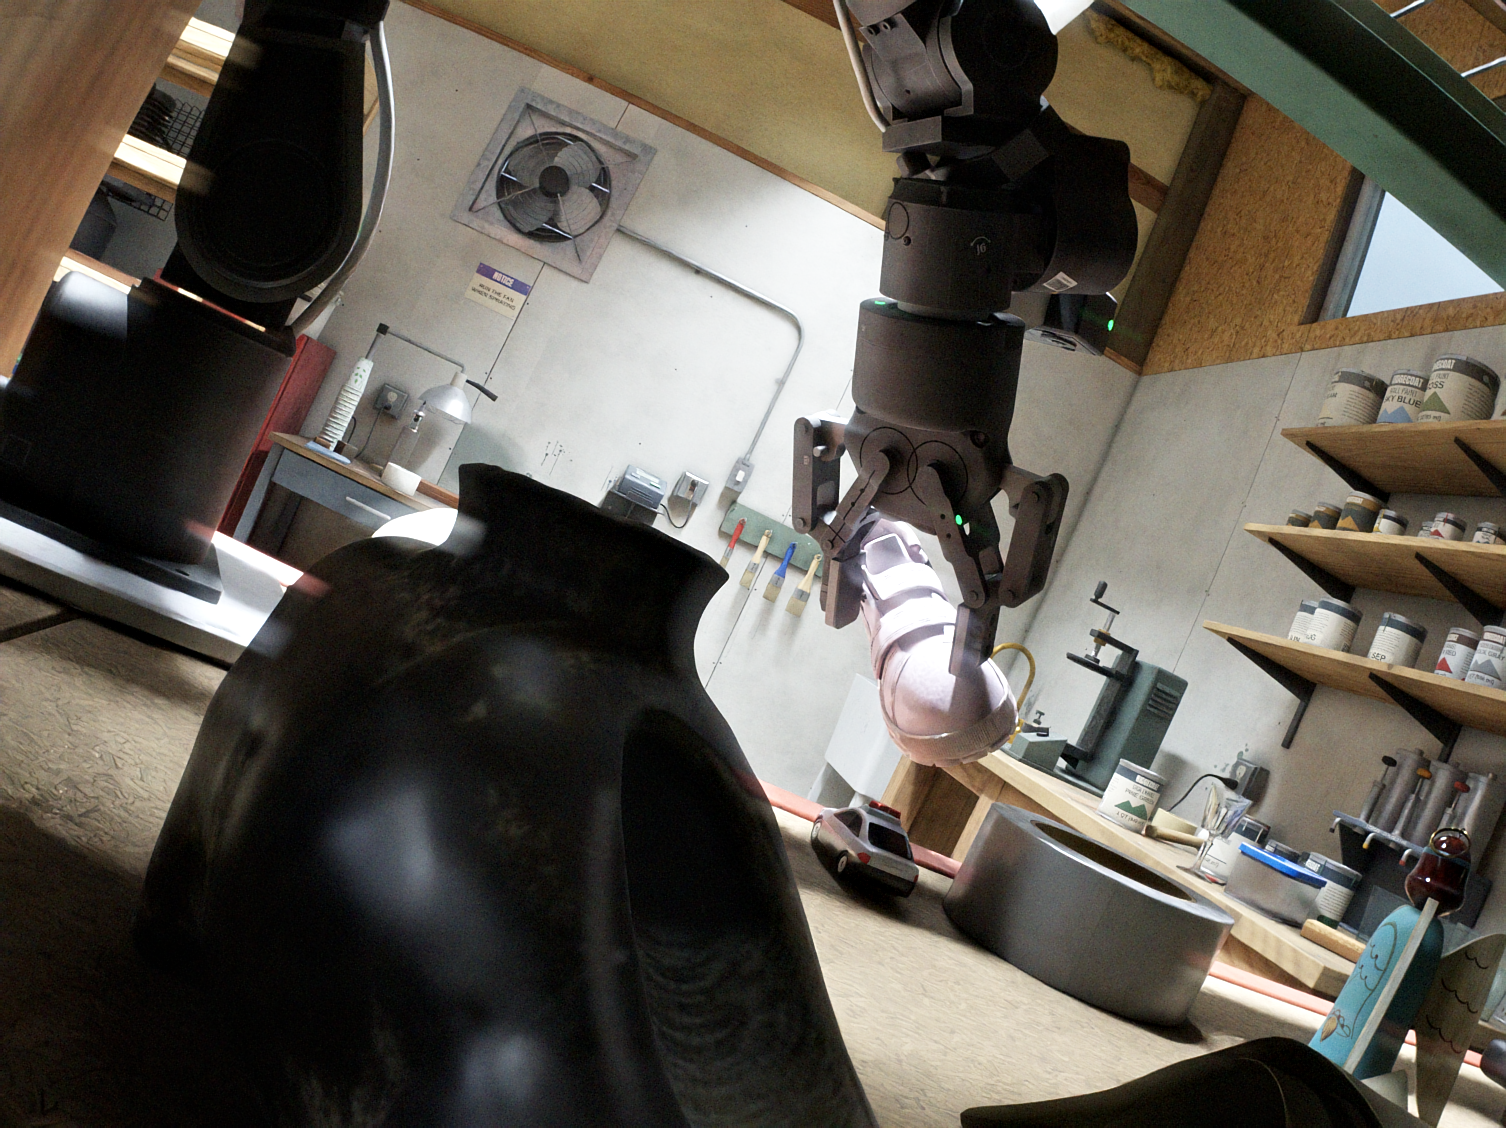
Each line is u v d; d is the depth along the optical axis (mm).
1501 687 1793
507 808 108
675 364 4202
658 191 4146
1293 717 2731
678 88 4279
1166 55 4573
